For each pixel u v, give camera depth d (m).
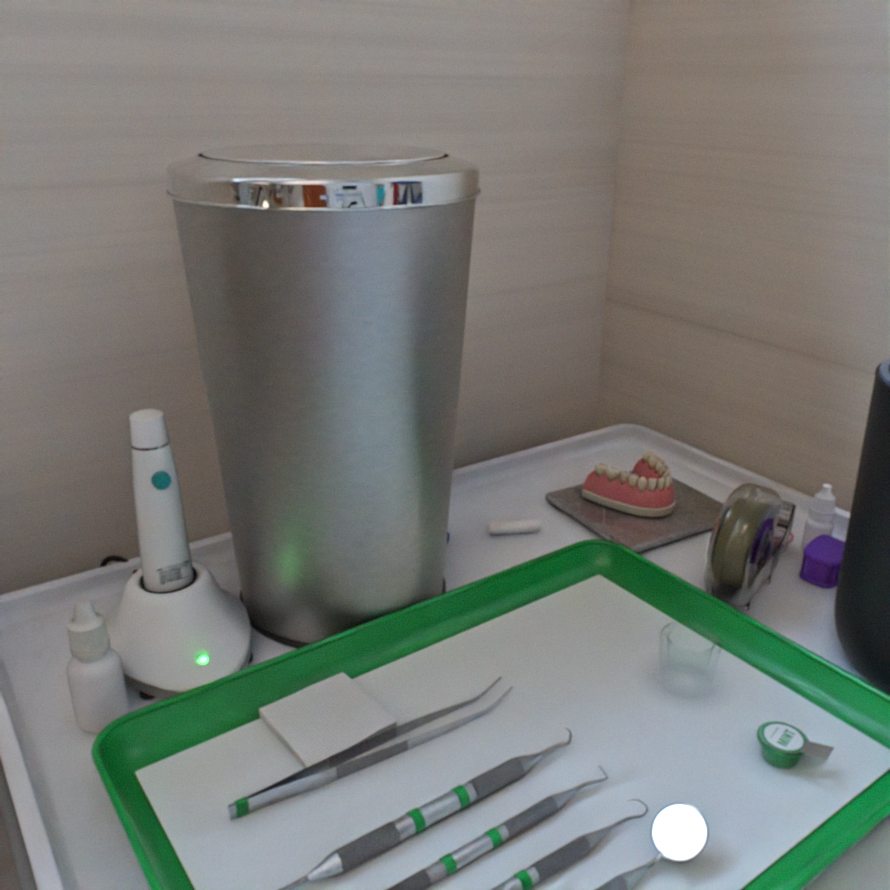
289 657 0.455
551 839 0.367
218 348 0.433
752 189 0.660
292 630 0.494
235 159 0.401
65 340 0.551
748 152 0.657
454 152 0.670
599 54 0.719
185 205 0.410
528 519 0.626
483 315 0.739
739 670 0.475
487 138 0.683
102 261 0.548
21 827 0.362
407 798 0.388
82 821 0.379
